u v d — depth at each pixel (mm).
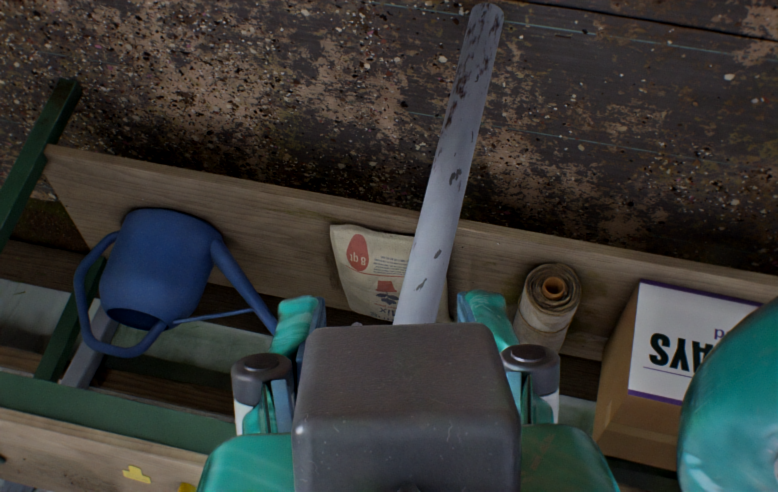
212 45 1901
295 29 1797
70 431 1674
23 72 2151
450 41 1723
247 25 1821
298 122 2061
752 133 1743
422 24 1701
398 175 2147
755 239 2029
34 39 2030
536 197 2090
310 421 125
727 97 1677
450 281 2100
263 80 1961
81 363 2636
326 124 2042
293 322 248
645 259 1843
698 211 1991
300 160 2191
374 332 153
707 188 1916
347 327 155
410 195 2207
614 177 1959
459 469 126
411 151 2053
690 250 2125
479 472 126
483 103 1529
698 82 1661
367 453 125
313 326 247
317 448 125
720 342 630
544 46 1675
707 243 2085
